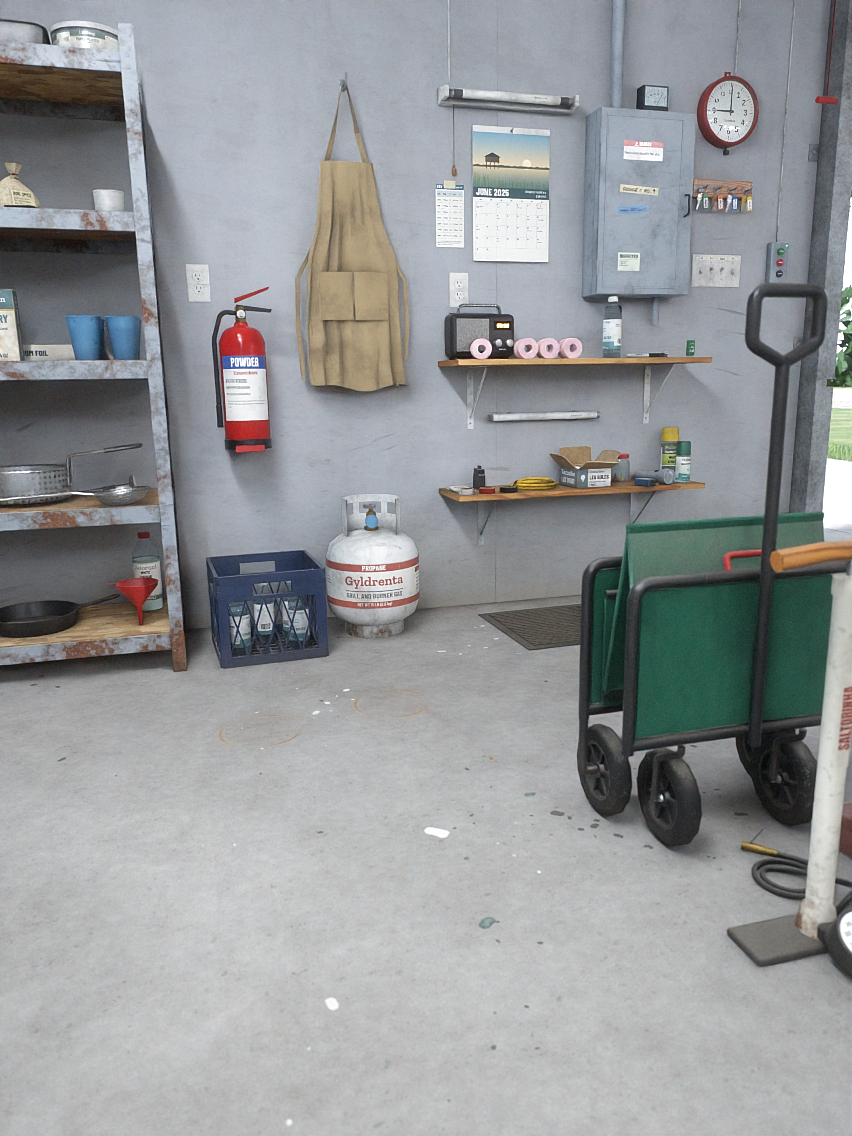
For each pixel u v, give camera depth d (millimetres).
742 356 3334
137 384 2762
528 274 3034
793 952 1242
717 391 3337
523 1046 1091
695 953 1262
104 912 1382
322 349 2802
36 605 2696
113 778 1853
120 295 2694
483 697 2291
